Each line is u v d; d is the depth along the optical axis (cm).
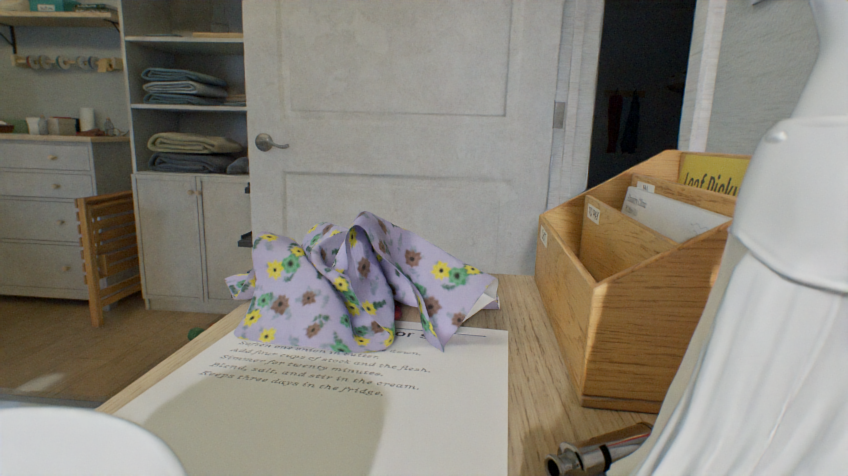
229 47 241.5
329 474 22.6
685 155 49.0
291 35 164.6
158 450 11.5
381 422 26.8
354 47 163.5
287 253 38.7
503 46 159.0
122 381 185.7
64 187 243.8
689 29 659.8
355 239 36.4
